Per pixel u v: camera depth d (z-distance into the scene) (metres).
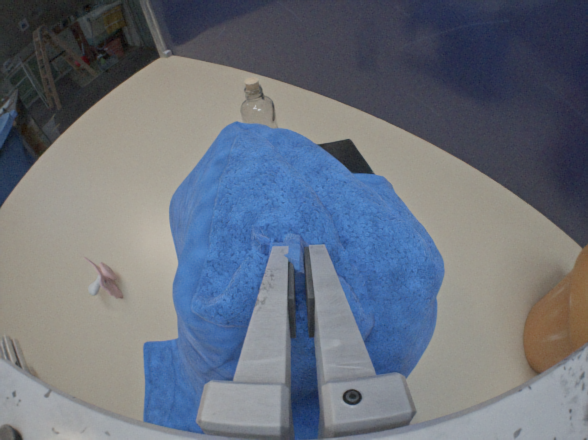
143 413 0.177
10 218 0.341
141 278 0.261
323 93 0.390
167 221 0.296
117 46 2.628
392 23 0.233
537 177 0.232
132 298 0.249
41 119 2.313
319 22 0.289
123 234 0.292
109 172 0.354
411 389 0.186
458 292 0.225
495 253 0.240
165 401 0.184
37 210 0.337
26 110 1.396
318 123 0.359
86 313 0.241
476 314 0.211
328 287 0.081
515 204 0.267
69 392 0.188
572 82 0.128
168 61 0.544
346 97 0.367
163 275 0.261
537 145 0.208
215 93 0.426
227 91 0.425
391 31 0.242
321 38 0.309
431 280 0.121
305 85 0.399
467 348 0.196
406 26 0.225
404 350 0.133
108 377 0.203
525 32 0.137
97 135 0.417
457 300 0.221
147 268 0.267
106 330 0.230
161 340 0.225
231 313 0.102
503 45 0.166
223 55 0.458
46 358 0.207
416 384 0.188
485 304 0.214
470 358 0.190
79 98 2.300
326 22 0.283
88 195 0.335
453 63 0.223
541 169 0.221
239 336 0.109
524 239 0.242
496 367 0.179
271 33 0.350
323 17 0.279
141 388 0.199
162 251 0.276
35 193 0.363
